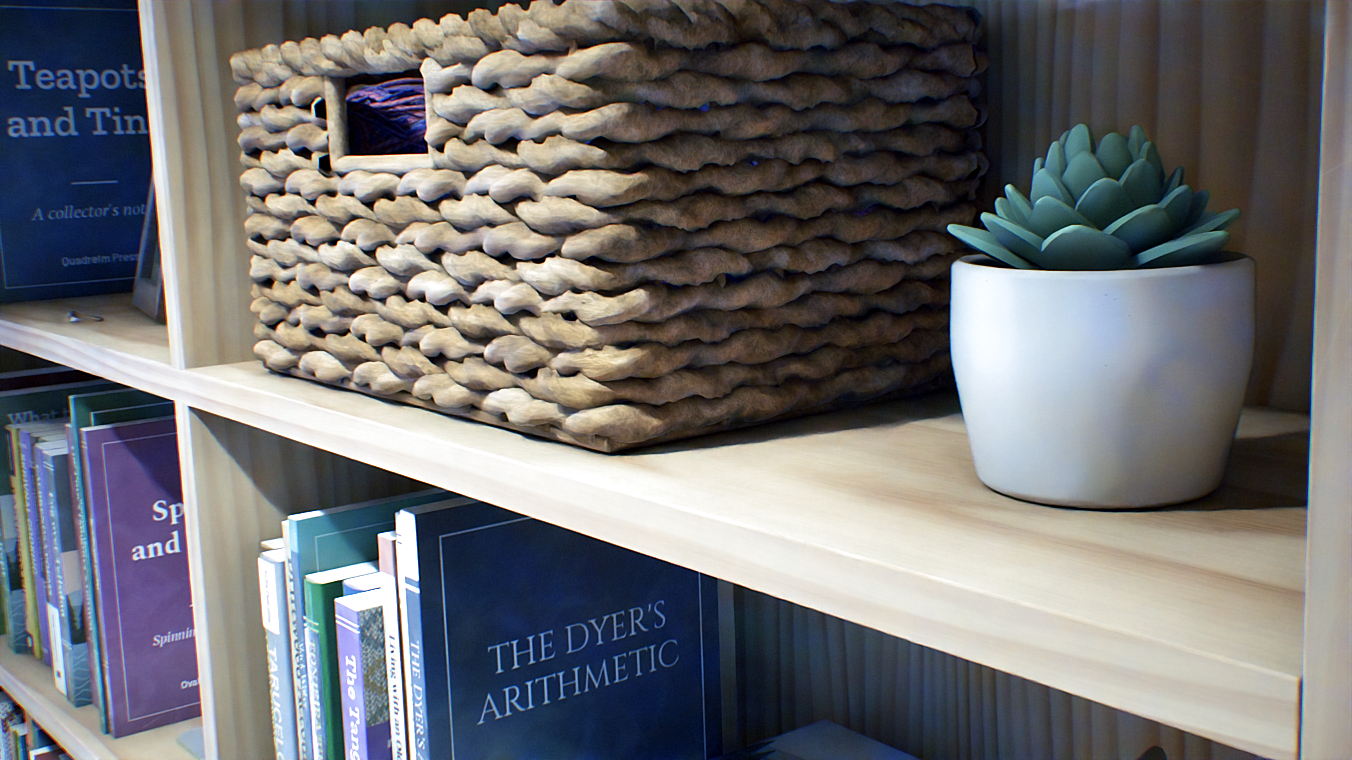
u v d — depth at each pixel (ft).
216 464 2.470
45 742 3.786
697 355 1.691
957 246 1.923
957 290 1.393
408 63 1.850
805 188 1.749
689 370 1.674
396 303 1.935
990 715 2.209
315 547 2.315
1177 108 1.840
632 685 2.213
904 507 1.373
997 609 1.109
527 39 1.611
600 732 2.186
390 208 1.920
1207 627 1.021
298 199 2.150
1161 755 1.806
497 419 1.810
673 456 1.627
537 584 2.090
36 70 3.620
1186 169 1.841
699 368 1.698
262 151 2.307
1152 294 1.274
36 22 3.609
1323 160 0.869
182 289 2.405
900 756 2.261
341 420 1.972
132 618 3.205
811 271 1.768
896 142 1.831
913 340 1.892
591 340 1.621
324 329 2.127
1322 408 0.889
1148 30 1.858
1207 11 1.793
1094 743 2.064
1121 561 1.181
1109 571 1.156
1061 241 1.300
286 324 2.234
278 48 2.178
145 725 3.247
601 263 1.621
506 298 1.704
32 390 3.774
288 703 2.424
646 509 1.448
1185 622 1.033
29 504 3.633
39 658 3.751
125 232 3.788
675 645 2.256
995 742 2.208
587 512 1.532
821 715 2.510
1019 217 1.392
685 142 1.633
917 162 1.863
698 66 1.645
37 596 3.684
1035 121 2.010
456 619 2.015
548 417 1.695
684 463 1.591
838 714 2.476
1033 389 1.319
